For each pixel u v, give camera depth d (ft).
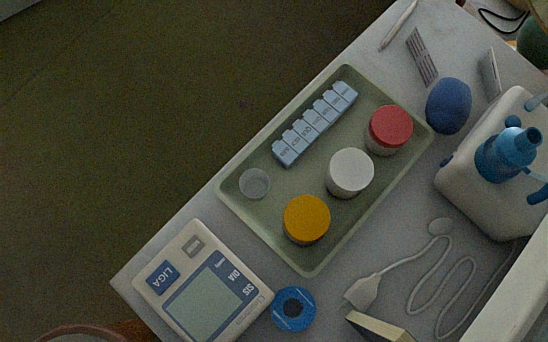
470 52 2.052
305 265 1.710
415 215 1.803
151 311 1.670
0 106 4.861
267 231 1.747
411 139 1.891
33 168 4.632
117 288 1.693
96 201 4.533
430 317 1.678
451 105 1.769
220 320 1.502
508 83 2.005
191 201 1.807
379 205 1.814
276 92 4.944
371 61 2.020
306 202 1.628
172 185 4.600
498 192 1.504
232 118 4.840
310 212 1.617
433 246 1.764
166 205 4.535
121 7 5.293
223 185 1.769
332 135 1.890
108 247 4.389
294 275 1.723
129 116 4.833
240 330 1.498
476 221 1.716
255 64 5.050
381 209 1.809
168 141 4.748
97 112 4.844
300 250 1.741
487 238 1.776
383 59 2.025
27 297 4.207
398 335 1.084
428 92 1.978
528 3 2.121
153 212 4.510
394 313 1.682
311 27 5.220
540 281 0.520
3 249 4.350
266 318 1.672
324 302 1.693
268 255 1.746
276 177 1.830
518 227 1.501
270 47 5.123
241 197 1.802
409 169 1.863
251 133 4.789
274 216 1.780
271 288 1.707
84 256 4.355
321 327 1.664
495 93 1.889
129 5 5.302
